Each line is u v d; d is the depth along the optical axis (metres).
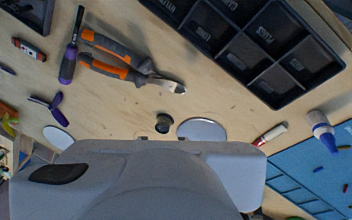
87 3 0.276
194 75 0.308
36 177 0.097
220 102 0.329
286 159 0.370
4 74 0.421
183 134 0.394
